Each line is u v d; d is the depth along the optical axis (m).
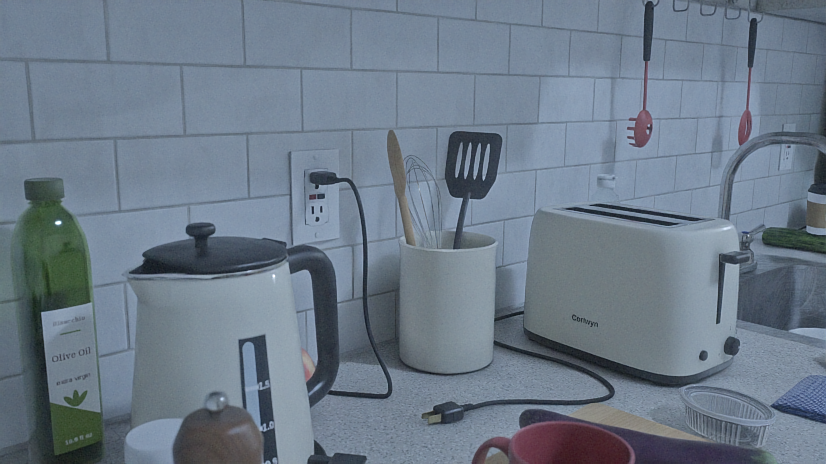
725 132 1.619
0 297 0.695
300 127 0.888
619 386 0.891
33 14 0.678
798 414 0.814
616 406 0.835
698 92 1.514
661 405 0.838
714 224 0.911
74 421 0.671
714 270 0.884
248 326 0.569
